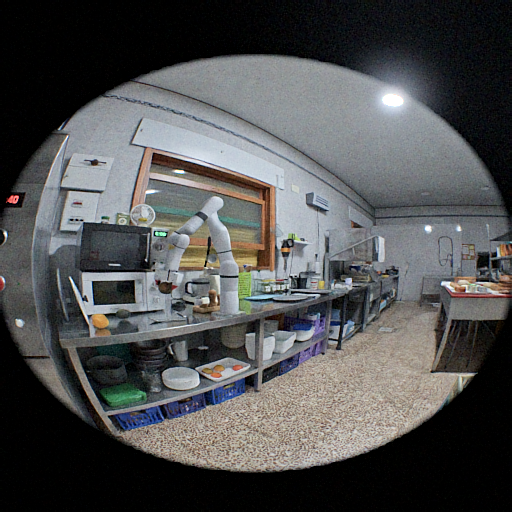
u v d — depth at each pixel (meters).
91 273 0.891
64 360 0.795
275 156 2.583
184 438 0.748
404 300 5.187
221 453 0.644
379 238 2.962
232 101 1.735
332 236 3.307
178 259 1.038
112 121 1.118
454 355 1.470
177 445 0.667
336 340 2.274
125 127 1.221
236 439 0.791
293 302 1.605
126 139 1.262
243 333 1.752
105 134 1.119
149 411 0.845
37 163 0.326
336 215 3.856
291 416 1.043
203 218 1.111
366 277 3.314
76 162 0.975
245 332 1.772
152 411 0.859
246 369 1.338
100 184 1.146
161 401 0.850
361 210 5.066
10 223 0.304
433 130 1.615
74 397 0.473
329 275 3.369
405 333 2.532
